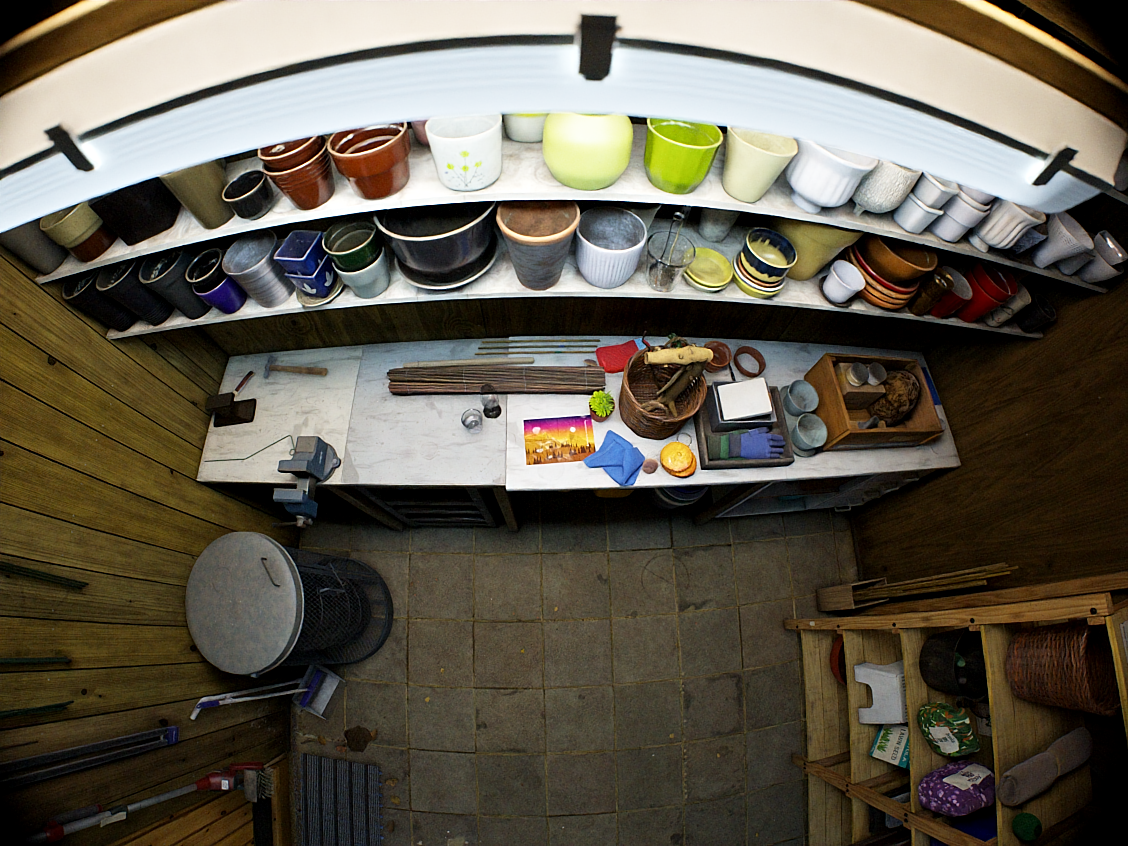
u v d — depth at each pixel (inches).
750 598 86.76
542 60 7.81
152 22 6.03
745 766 72.36
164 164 8.69
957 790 34.62
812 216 30.01
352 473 57.77
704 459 57.16
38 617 27.53
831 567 89.05
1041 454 43.36
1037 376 43.71
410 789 70.04
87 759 27.98
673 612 85.89
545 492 95.62
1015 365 47.55
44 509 30.08
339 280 39.92
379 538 90.62
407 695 78.04
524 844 66.20
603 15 6.60
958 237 29.49
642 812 69.12
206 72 6.80
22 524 27.29
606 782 71.88
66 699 28.46
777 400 60.88
